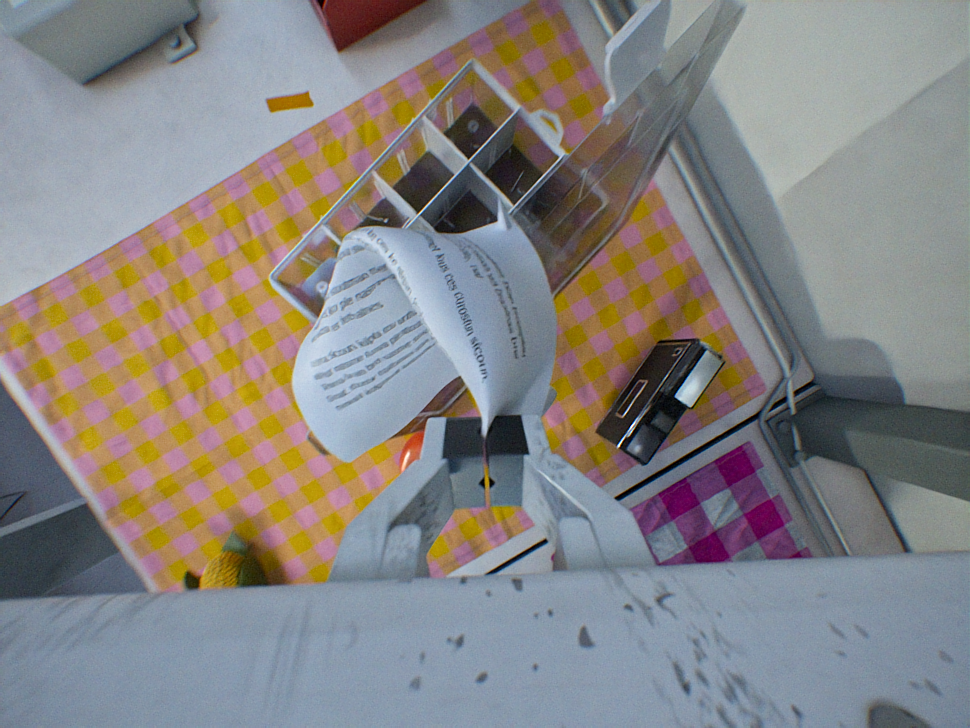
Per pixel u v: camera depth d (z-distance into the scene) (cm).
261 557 36.0
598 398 36.4
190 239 34.1
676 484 37.2
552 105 34.7
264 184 34.1
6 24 27.6
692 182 35.0
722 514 37.6
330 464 35.7
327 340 12.3
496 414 8.8
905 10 19.8
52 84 33.0
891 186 24.3
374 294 11.9
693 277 36.1
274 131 33.9
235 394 35.0
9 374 34.3
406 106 34.2
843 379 35.3
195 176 33.9
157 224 33.9
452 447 7.8
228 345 34.7
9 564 44.7
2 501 122.5
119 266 34.0
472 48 34.1
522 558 37.2
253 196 34.1
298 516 35.9
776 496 37.7
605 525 5.8
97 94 33.2
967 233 22.2
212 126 33.7
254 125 33.8
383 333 12.6
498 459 7.6
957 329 25.1
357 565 5.4
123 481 35.1
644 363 35.4
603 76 34.8
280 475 35.6
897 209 24.6
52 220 33.6
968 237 22.2
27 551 46.6
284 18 33.4
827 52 23.6
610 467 36.9
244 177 34.0
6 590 43.8
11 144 33.1
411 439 31.8
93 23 29.5
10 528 48.7
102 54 31.6
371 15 32.2
